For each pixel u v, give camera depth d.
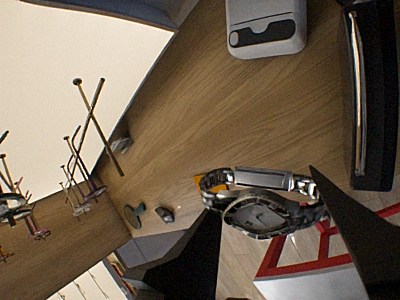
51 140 0.335
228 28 0.224
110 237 0.756
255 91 0.280
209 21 0.283
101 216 0.768
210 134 0.359
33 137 0.286
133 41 0.238
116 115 0.414
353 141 0.145
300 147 0.267
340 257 0.326
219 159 0.366
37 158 0.358
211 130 0.355
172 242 1.590
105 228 0.758
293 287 0.374
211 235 0.125
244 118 0.307
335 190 0.074
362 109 0.125
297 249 1.158
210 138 0.363
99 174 0.817
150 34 0.243
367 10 0.106
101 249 0.709
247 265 1.498
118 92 0.335
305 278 0.348
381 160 0.134
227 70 0.296
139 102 0.461
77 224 0.686
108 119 0.409
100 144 0.516
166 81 0.383
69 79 0.229
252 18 0.202
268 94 0.270
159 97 0.411
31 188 0.476
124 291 1.380
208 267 0.114
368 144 0.137
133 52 0.259
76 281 1.193
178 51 0.340
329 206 0.069
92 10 0.158
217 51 0.294
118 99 0.357
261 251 1.352
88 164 0.612
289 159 0.283
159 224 0.610
